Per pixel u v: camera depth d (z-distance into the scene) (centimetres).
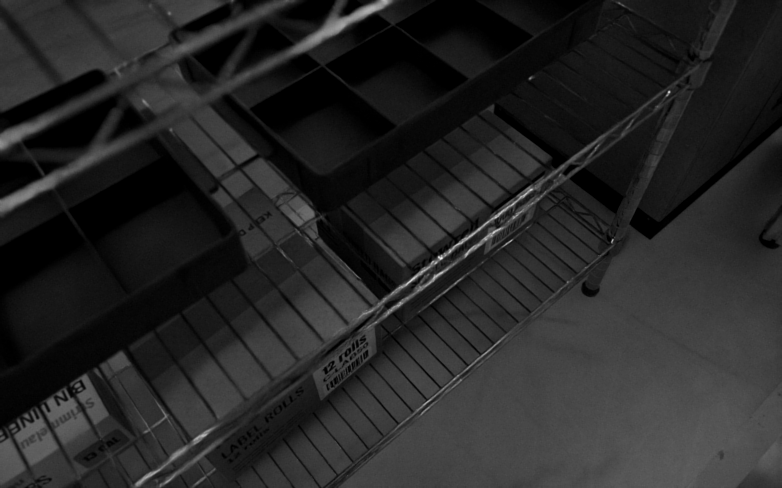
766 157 140.5
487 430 108.7
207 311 84.1
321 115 71.0
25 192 27.3
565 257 127.4
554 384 112.9
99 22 172.2
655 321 119.2
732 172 138.4
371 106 66.9
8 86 159.1
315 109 71.6
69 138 70.0
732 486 102.6
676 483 103.2
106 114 72.0
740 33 90.4
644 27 102.1
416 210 92.4
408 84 73.5
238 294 85.4
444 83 72.6
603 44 110.5
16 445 52.7
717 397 110.8
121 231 62.9
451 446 107.3
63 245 62.2
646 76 75.0
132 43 167.0
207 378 78.9
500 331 118.8
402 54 75.9
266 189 138.9
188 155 63.3
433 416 110.2
